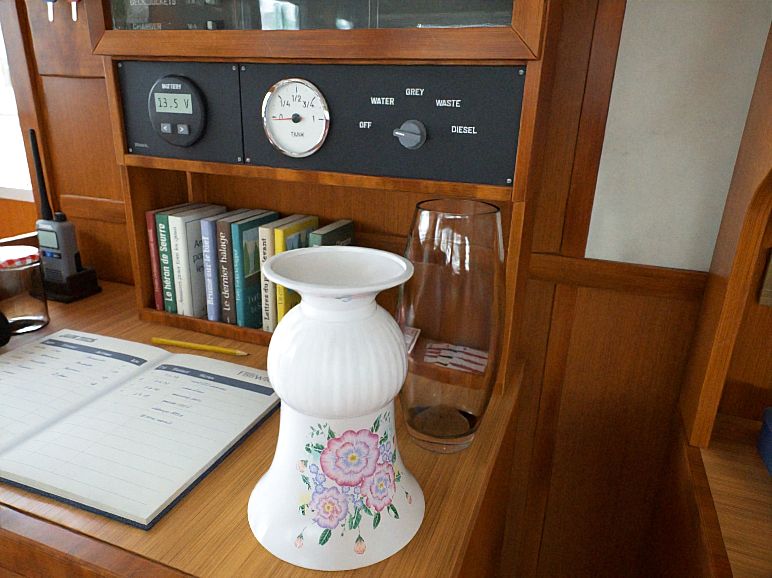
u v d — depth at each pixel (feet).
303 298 1.429
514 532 3.047
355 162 2.269
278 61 2.236
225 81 2.381
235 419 2.052
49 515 1.620
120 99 2.610
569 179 2.408
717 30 2.073
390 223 2.778
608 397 2.629
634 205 2.344
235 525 1.596
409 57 1.979
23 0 3.212
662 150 2.248
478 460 1.913
